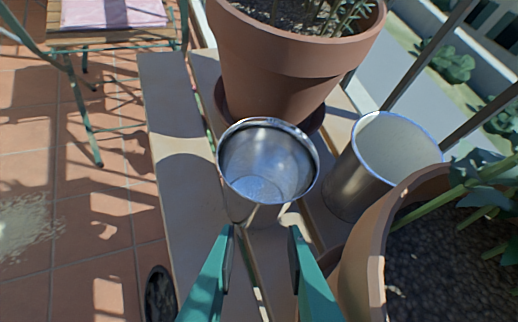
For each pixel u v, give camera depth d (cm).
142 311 83.3
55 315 79.3
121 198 101.2
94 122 117.3
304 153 20.9
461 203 11.9
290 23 22.1
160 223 98.5
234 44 18.8
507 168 7.5
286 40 16.9
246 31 17.5
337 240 24.9
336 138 31.7
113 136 115.0
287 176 24.3
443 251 13.2
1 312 77.9
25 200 95.2
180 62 34.6
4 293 80.4
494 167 7.8
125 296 84.5
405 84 38.5
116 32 80.8
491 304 12.1
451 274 12.6
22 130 109.9
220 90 31.0
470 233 14.0
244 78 21.8
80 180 102.4
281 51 17.6
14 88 120.4
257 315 20.6
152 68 33.2
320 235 25.0
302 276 10.1
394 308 11.4
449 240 13.6
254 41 17.7
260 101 23.5
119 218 97.1
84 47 127.2
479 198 11.8
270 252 23.4
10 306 78.9
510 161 7.4
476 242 13.7
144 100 30.3
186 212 24.1
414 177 12.1
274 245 23.8
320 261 21.4
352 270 10.9
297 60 18.0
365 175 19.9
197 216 24.1
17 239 88.3
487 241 13.9
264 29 16.8
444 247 13.3
